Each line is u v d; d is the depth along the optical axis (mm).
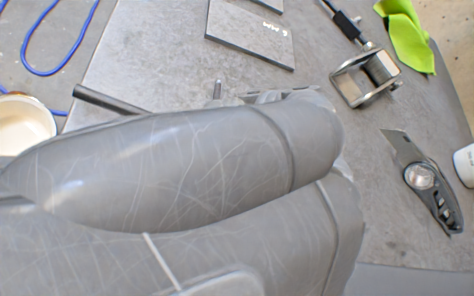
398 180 337
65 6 1097
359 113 356
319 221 52
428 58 488
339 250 55
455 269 321
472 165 391
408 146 322
